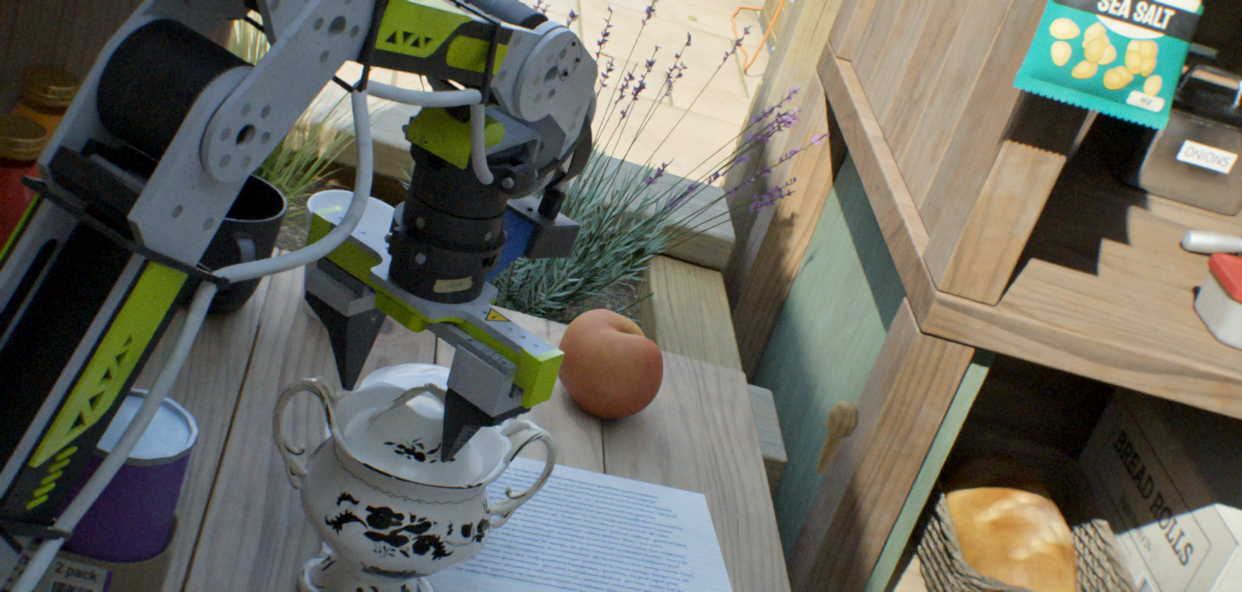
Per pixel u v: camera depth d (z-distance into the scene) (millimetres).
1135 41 1441
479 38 916
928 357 1637
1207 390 1657
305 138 2130
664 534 1350
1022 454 2335
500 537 1279
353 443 1107
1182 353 1661
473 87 999
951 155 1716
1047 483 2177
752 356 2319
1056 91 1463
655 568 1307
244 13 847
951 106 1753
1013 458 2096
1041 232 1830
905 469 1690
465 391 1053
